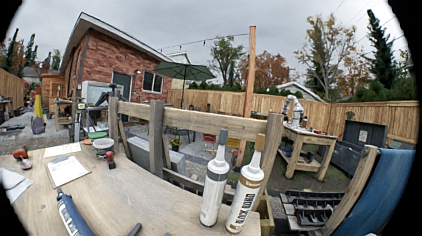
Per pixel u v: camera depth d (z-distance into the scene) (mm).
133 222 185
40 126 1174
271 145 298
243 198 178
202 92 5343
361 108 1655
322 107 3346
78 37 2107
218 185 192
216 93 5086
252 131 377
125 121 3886
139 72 3994
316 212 314
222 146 203
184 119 480
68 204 115
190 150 2322
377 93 1295
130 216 200
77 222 92
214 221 209
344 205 189
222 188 197
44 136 1157
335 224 188
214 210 200
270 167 300
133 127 3434
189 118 470
